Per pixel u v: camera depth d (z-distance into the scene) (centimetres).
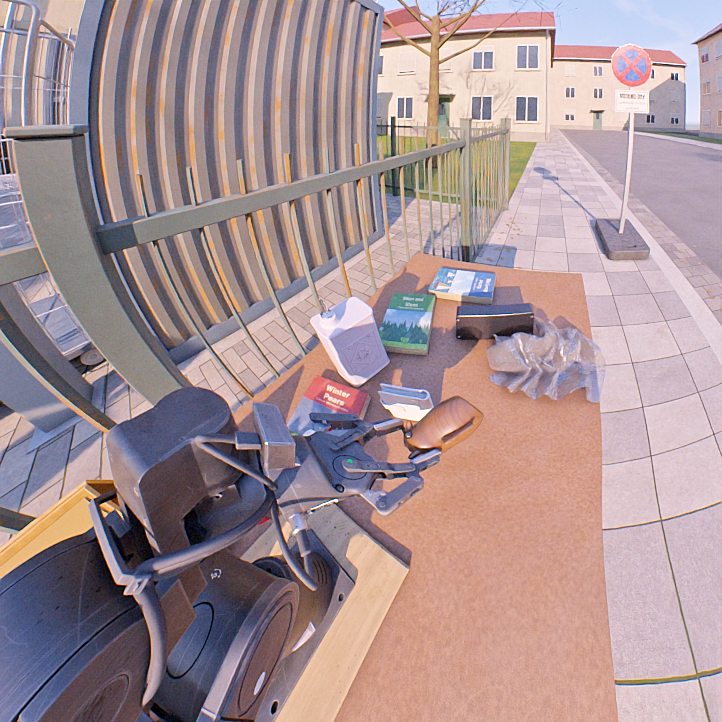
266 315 73.6
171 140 39.8
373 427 9.7
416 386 26.7
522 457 12.8
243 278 70.1
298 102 126.6
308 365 22.5
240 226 77.7
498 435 17.7
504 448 14.9
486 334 41.0
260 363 38.6
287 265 105.6
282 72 110.8
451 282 58.8
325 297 112.4
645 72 204.1
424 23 525.3
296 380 17.2
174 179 39.7
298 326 79.2
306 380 18.6
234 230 73.6
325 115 149.5
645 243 187.0
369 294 127.7
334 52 152.7
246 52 84.7
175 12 31.6
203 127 60.5
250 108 91.0
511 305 44.1
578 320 46.5
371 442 11.1
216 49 64.7
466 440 16.2
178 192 41.1
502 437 17.3
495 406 24.1
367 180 196.0
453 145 127.9
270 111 105.6
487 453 13.7
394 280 59.2
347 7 160.1
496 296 56.8
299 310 91.9
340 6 150.8
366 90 193.2
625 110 209.1
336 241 49.1
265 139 102.0
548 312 50.2
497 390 27.9
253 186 91.7
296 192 38.7
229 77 75.1
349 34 166.1
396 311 44.7
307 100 132.5
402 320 42.2
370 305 46.8
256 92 93.8
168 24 29.3
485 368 33.2
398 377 27.8
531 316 41.9
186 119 50.2
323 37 141.8
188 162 50.7
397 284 57.6
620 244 191.0
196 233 47.8
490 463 11.5
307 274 38.3
